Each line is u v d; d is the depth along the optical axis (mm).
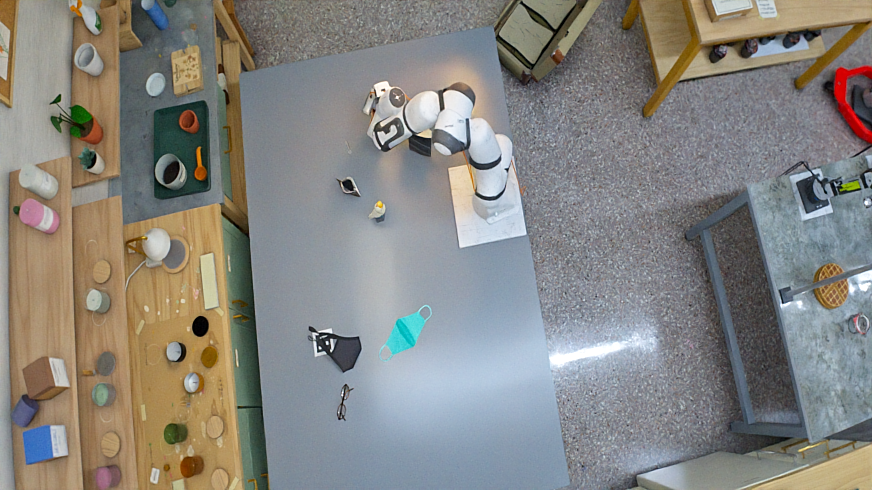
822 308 2418
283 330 2356
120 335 1956
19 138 1762
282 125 2525
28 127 1819
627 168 3335
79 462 1541
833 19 2589
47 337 1594
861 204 2513
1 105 1677
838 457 2158
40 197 1674
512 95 3411
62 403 1560
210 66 2554
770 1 2596
